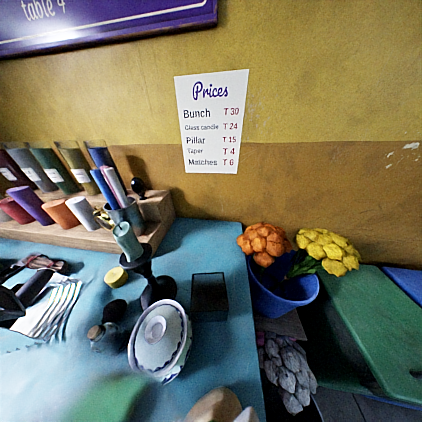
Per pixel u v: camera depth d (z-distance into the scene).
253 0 0.244
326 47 0.262
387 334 0.360
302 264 0.403
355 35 0.248
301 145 0.367
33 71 0.369
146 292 0.322
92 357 0.239
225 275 0.364
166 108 0.368
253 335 0.258
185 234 0.511
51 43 0.316
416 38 0.239
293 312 0.536
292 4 0.240
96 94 0.376
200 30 0.275
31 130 0.479
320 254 0.329
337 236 0.339
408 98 0.283
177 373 0.206
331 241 0.335
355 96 0.295
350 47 0.257
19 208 0.462
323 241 0.339
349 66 0.271
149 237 0.407
